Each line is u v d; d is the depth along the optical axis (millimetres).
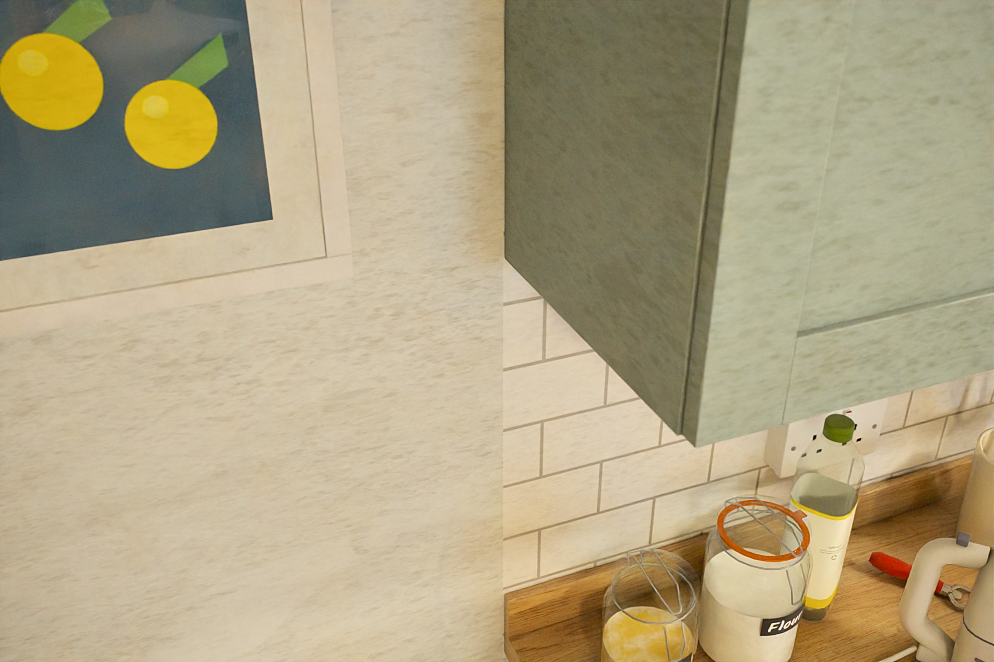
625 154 657
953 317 687
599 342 752
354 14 760
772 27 518
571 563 1151
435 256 888
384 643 1095
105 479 866
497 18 805
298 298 855
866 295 654
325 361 896
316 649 1060
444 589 1091
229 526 941
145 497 890
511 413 1009
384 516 1009
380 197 840
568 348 997
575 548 1141
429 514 1031
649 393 690
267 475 930
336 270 830
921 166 618
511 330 959
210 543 941
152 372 836
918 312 670
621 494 1128
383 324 901
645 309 672
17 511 848
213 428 884
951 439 1325
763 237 585
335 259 825
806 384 661
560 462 1068
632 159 649
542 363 994
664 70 591
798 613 1058
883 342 671
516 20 783
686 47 564
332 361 898
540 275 839
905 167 613
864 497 1284
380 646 1095
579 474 1087
